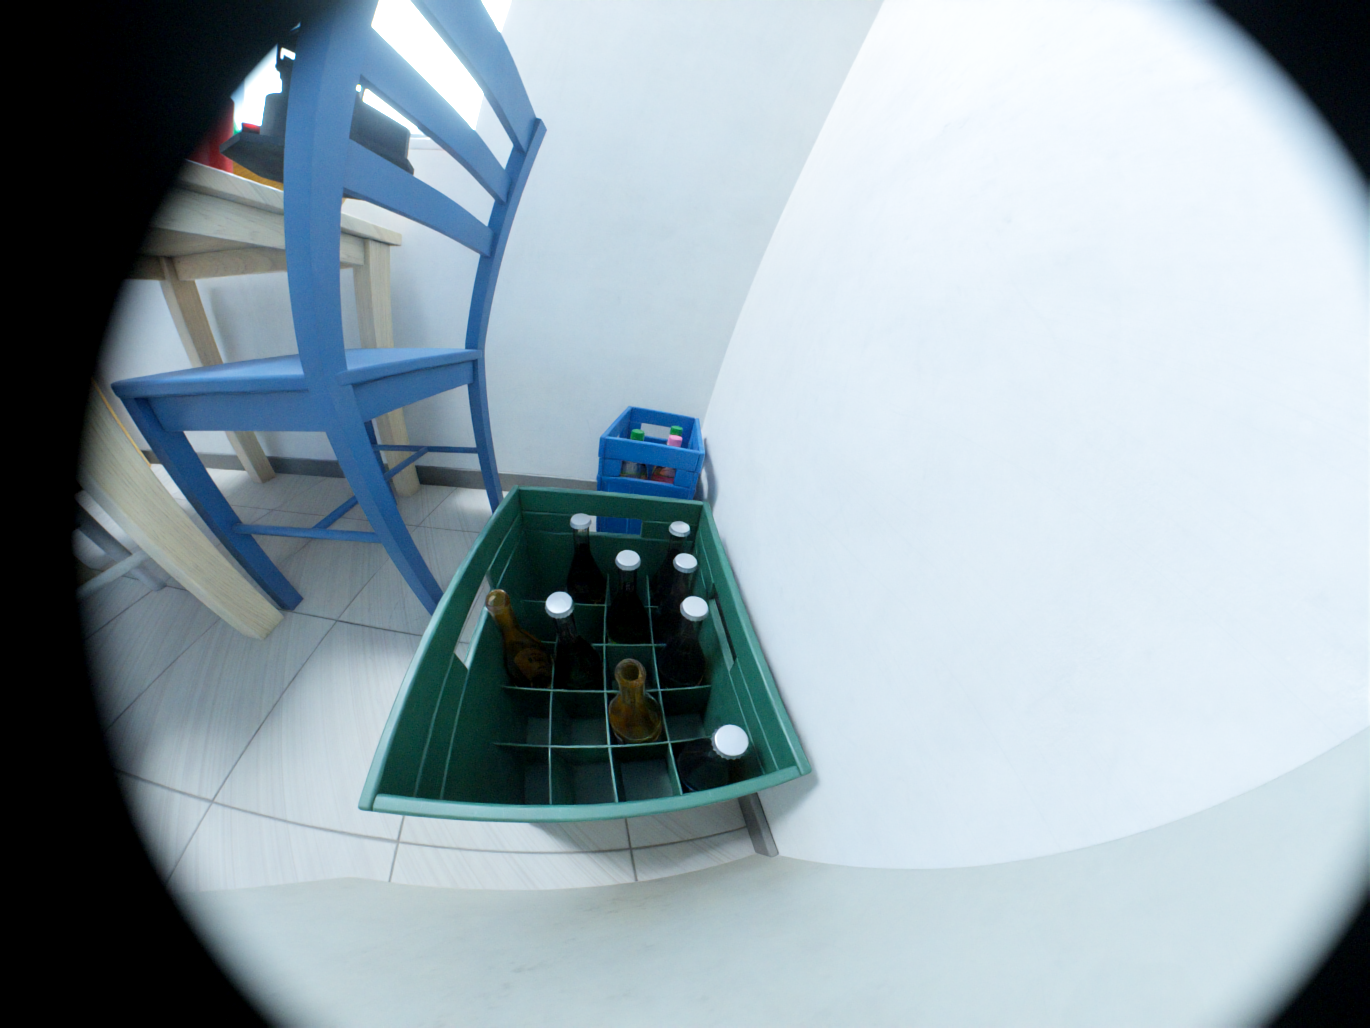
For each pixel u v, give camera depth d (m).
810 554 0.252
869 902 0.074
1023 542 0.095
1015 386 0.093
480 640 0.191
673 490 0.512
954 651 0.121
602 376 0.597
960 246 0.099
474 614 0.354
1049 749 0.063
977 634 0.111
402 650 0.217
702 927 0.079
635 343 0.575
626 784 0.275
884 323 0.174
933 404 0.142
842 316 0.222
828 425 0.240
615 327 0.527
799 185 0.350
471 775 0.115
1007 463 0.102
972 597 0.117
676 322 0.575
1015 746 0.077
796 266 0.326
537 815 0.079
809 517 0.258
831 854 0.154
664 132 0.215
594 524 0.713
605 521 0.507
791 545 0.283
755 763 0.229
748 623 0.275
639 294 0.492
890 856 0.109
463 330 0.339
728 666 0.306
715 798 0.133
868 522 0.191
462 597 0.166
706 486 0.644
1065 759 0.055
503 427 0.549
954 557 0.129
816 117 0.234
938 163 0.086
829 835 0.164
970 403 0.119
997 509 0.108
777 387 0.346
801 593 0.259
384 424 0.292
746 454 0.423
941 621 0.132
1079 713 0.057
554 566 0.392
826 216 0.247
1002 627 0.099
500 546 0.254
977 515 0.118
